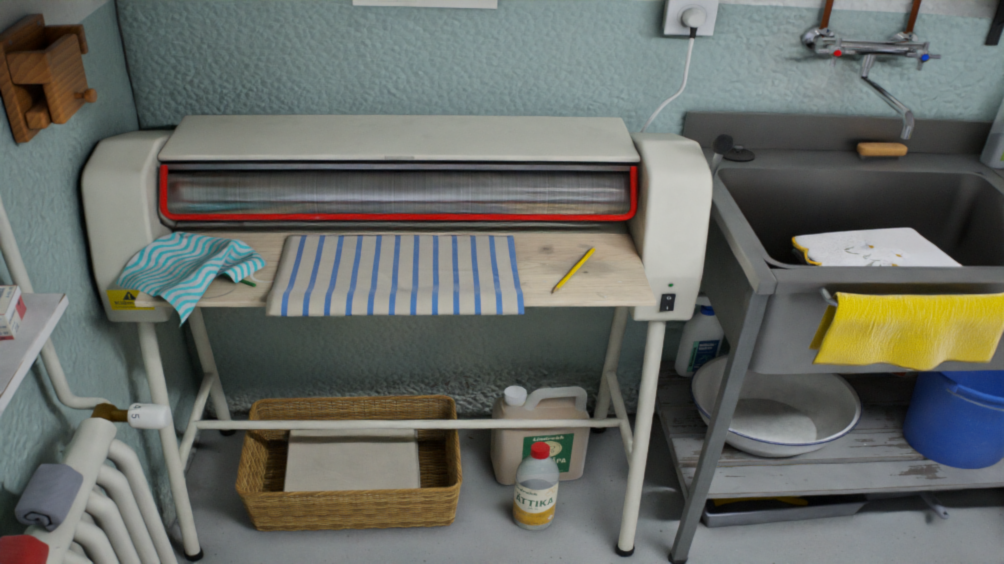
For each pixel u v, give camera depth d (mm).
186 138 1546
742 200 1791
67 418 1394
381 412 2150
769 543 1966
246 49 1651
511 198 1541
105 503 1165
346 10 1615
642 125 1802
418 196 1530
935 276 1408
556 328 2141
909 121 1518
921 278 1401
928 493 2040
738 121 1786
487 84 1727
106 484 1203
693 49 1699
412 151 1522
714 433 1640
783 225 1832
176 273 1439
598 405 2204
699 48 1698
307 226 1600
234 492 2045
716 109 1787
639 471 1808
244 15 1607
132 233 1455
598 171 1565
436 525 1976
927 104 1798
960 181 1788
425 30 1650
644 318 1606
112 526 1182
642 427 1755
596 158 1532
